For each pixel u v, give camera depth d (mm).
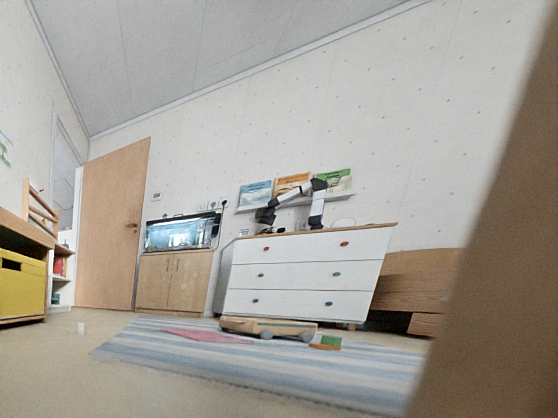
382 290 1352
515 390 65
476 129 1301
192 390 342
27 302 899
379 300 1360
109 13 1511
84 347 598
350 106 1554
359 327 1625
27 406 269
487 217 75
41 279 979
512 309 67
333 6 1423
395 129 1459
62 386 334
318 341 877
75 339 703
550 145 65
